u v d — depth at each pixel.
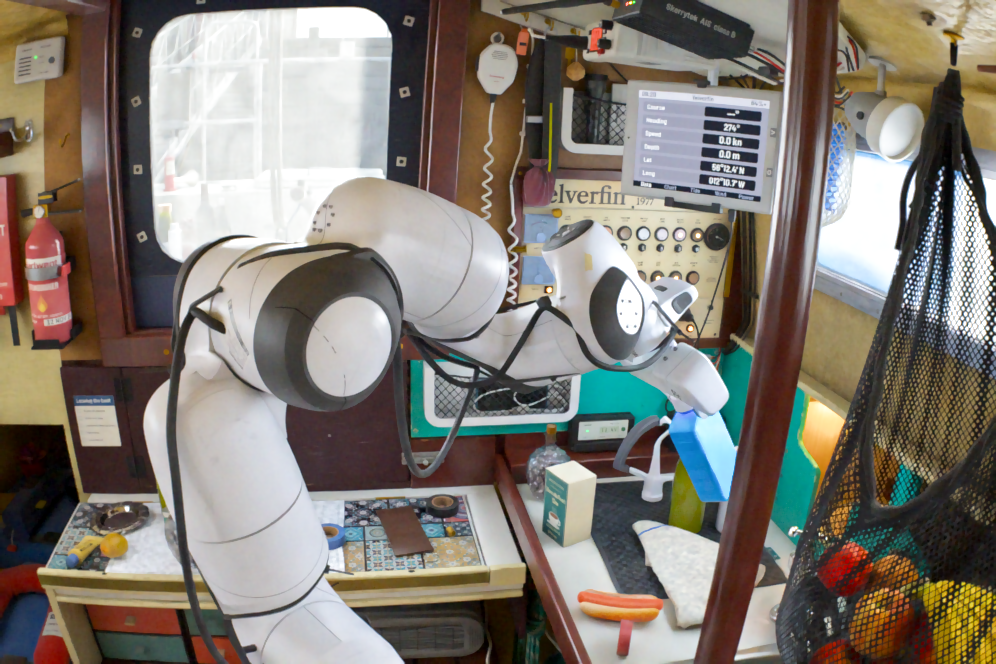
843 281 1.141
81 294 1.263
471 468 1.527
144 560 1.186
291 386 0.468
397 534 1.343
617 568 1.219
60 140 1.125
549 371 0.841
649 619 1.068
